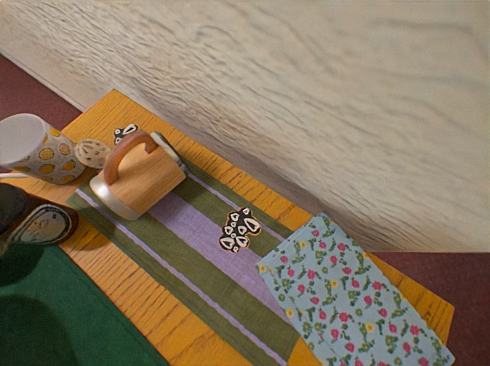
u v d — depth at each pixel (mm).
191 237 288
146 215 301
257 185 321
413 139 152
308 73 160
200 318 253
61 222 265
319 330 246
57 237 268
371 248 351
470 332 863
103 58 398
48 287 264
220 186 318
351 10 114
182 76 273
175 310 257
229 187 320
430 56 110
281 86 187
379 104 147
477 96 112
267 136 267
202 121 351
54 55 609
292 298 258
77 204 307
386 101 142
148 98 421
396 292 257
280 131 241
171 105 378
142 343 242
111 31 291
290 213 305
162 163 250
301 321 250
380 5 106
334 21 123
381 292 260
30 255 279
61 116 1276
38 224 234
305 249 281
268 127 249
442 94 120
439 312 258
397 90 133
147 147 242
